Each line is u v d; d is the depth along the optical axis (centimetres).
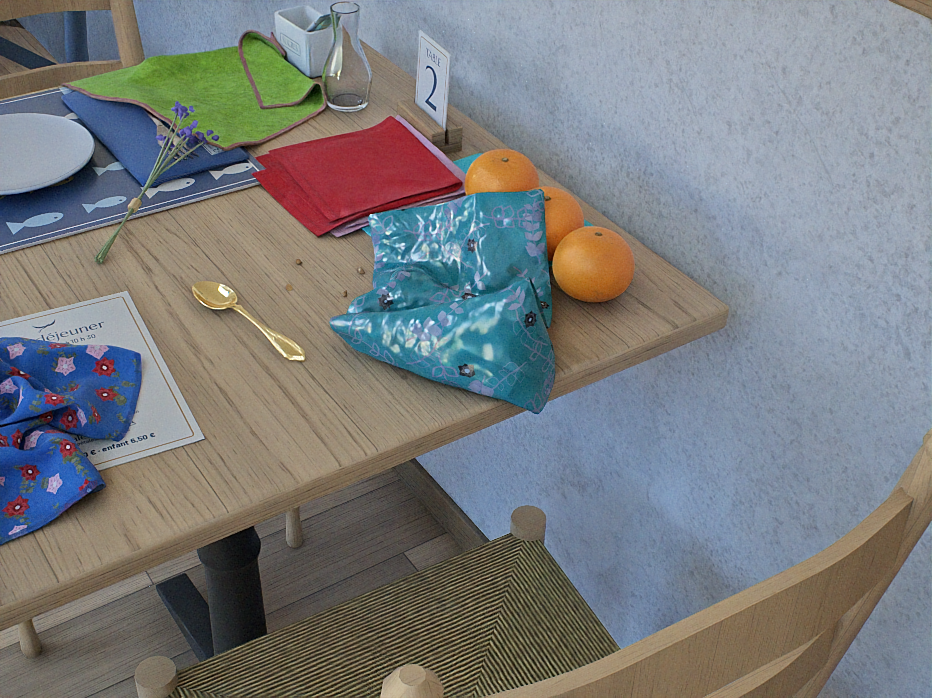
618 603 152.6
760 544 124.6
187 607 168.4
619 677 60.8
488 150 128.4
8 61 206.4
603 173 126.8
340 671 111.5
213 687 109.7
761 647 67.1
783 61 101.3
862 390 105.7
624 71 118.8
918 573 107.1
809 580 65.8
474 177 114.5
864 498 109.8
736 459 123.5
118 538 84.1
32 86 165.4
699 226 116.8
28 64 181.5
